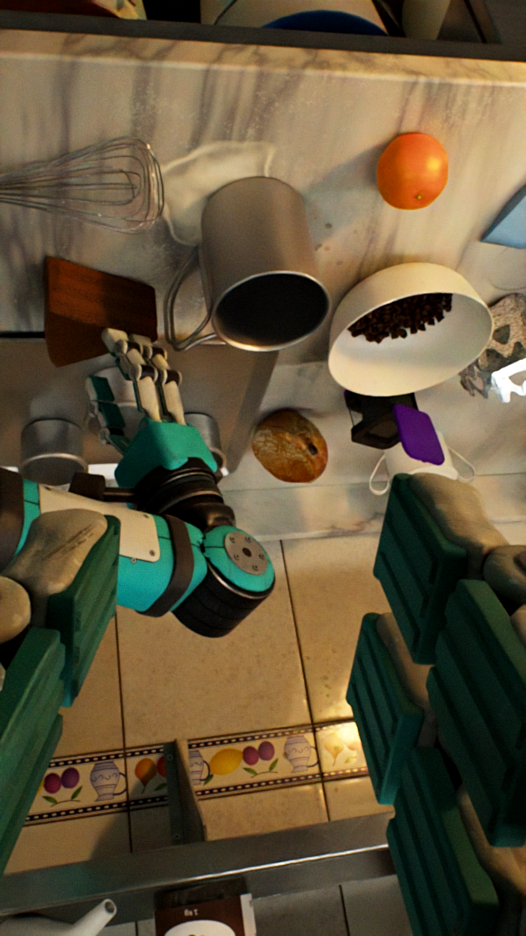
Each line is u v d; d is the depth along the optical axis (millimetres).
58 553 108
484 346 803
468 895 83
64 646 95
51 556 108
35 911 898
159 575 511
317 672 1099
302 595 1150
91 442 987
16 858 931
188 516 575
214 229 649
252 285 719
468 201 720
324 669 1103
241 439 1014
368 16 969
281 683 1084
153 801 986
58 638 94
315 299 677
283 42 608
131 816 974
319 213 704
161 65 556
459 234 757
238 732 1044
